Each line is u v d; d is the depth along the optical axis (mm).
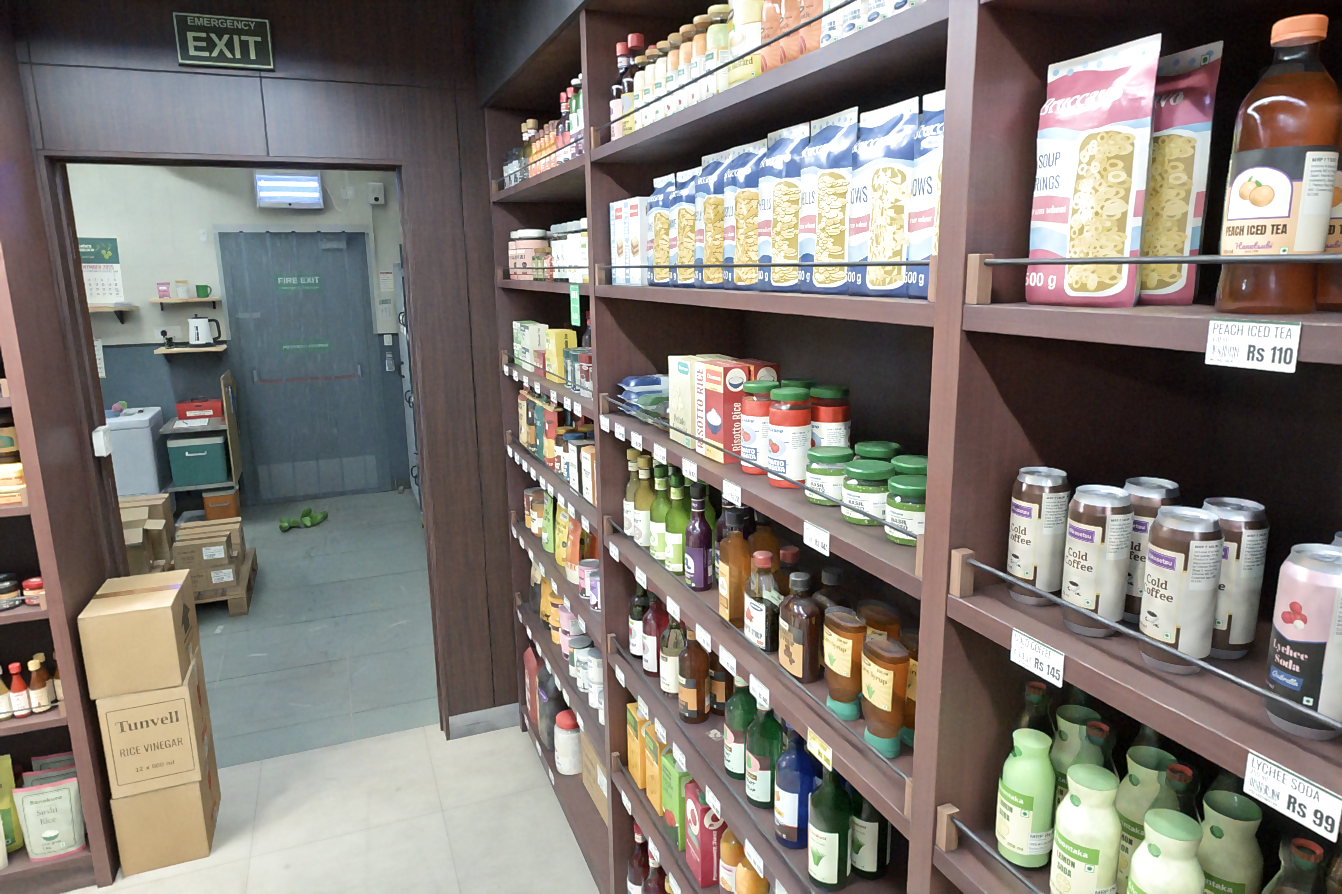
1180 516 707
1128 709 692
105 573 2795
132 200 6092
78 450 2676
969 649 916
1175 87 740
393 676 3892
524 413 3056
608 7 1814
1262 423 947
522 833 2798
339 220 6622
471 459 3182
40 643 2751
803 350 1850
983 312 803
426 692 3740
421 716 3540
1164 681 697
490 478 3223
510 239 3027
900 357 1538
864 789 1074
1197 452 995
